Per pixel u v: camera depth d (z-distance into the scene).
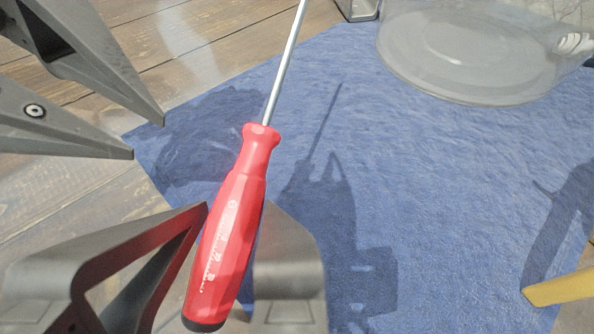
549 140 0.271
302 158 0.258
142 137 0.275
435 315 0.178
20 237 0.216
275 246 0.078
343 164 0.254
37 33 0.122
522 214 0.222
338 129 0.281
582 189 0.236
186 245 0.123
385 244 0.207
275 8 0.458
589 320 0.180
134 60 0.366
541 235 0.211
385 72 0.341
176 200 0.231
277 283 0.066
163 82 0.336
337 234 0.212
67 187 0.244
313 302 0.066
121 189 0.242
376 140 0.272
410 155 0.260
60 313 0.065
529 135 0.275
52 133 0.098
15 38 0.126
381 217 0.221
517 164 0.253
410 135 0.276
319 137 0.274
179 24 0.426
